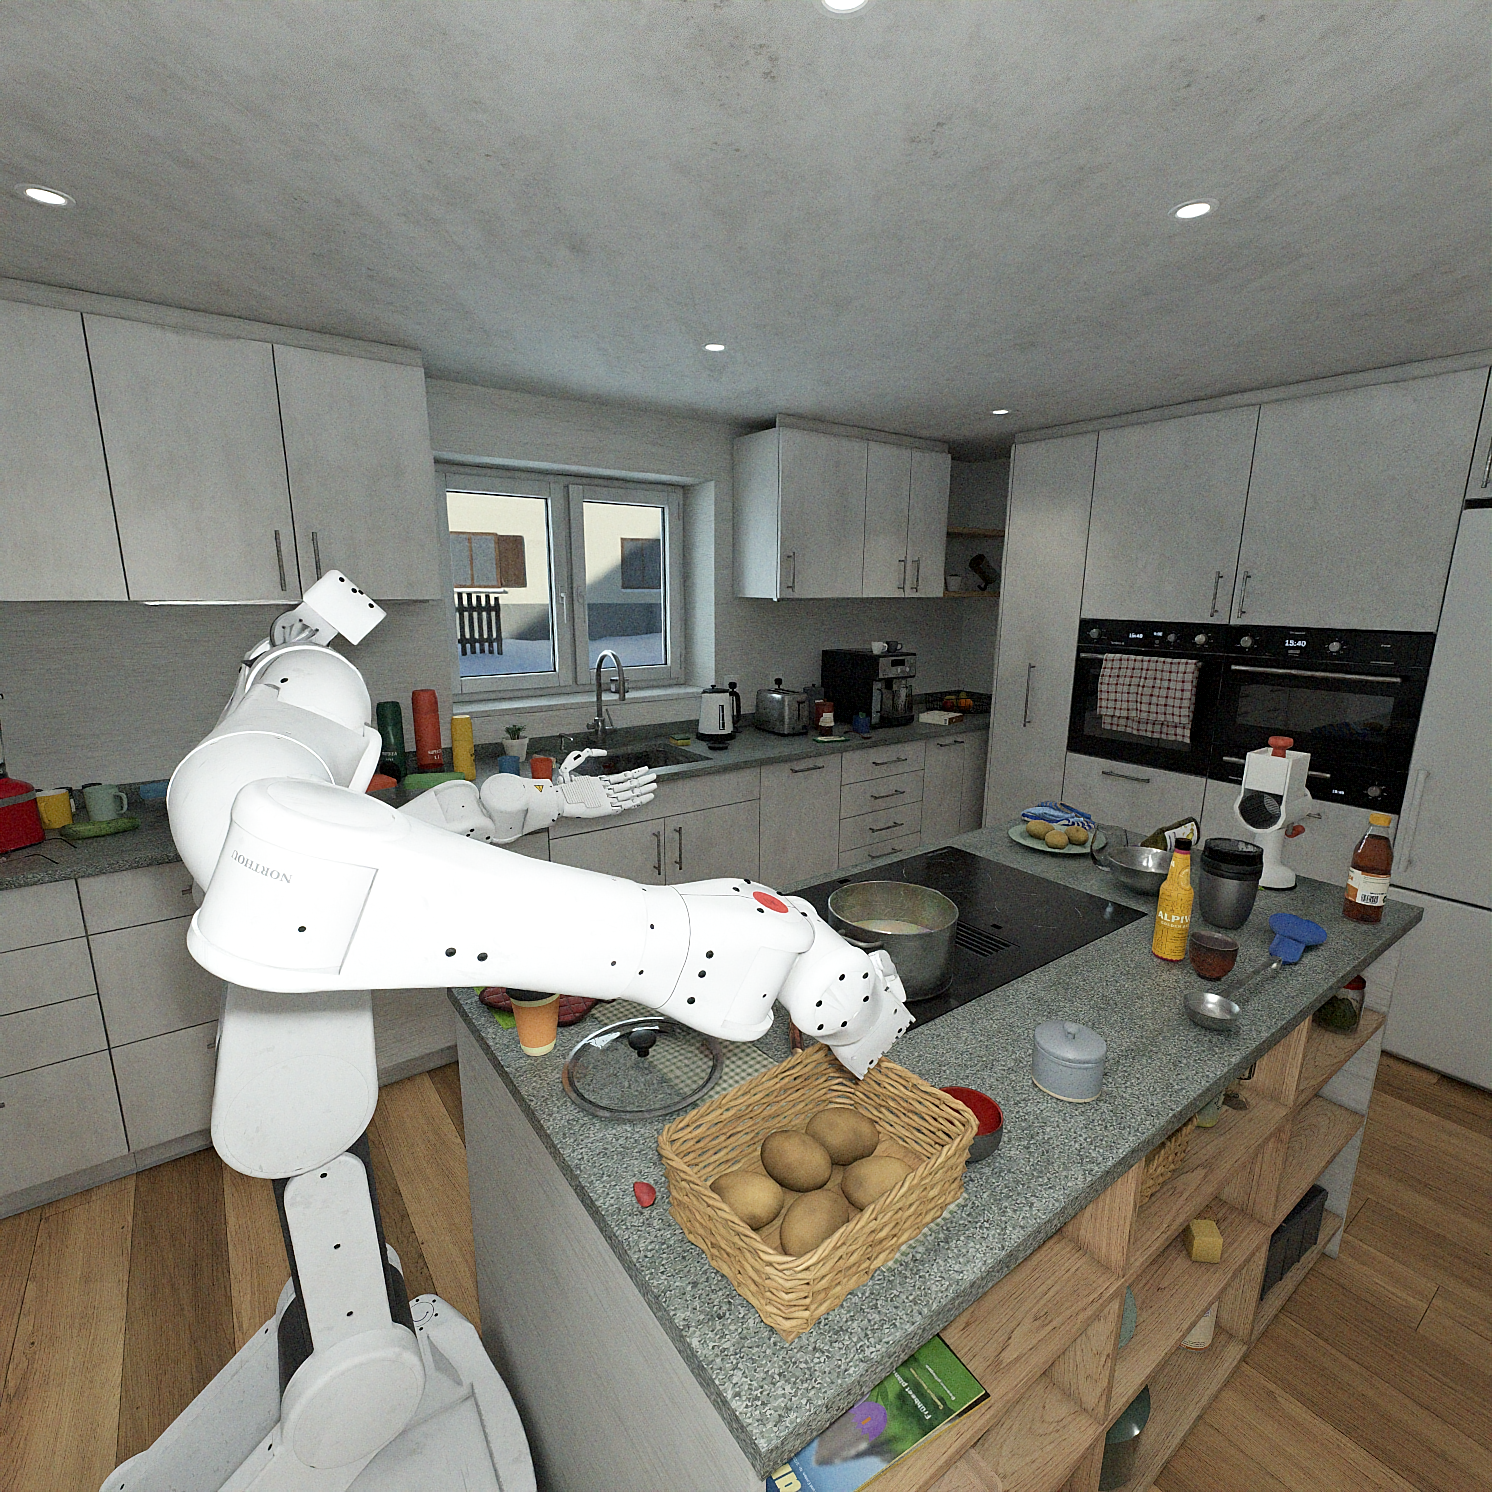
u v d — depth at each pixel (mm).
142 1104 2013
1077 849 1973
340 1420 900
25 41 1007
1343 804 2644
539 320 2057
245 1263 1810
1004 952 1415
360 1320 926
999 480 4242
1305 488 2615
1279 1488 1371
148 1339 1627
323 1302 897
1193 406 2885
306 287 1838
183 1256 1828
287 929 379
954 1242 792
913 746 3590
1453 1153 2190
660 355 2362
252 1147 792
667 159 1276
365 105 1137
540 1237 1037
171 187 1377
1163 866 1754
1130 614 3151
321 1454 895
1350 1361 1598
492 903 428
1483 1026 2397
